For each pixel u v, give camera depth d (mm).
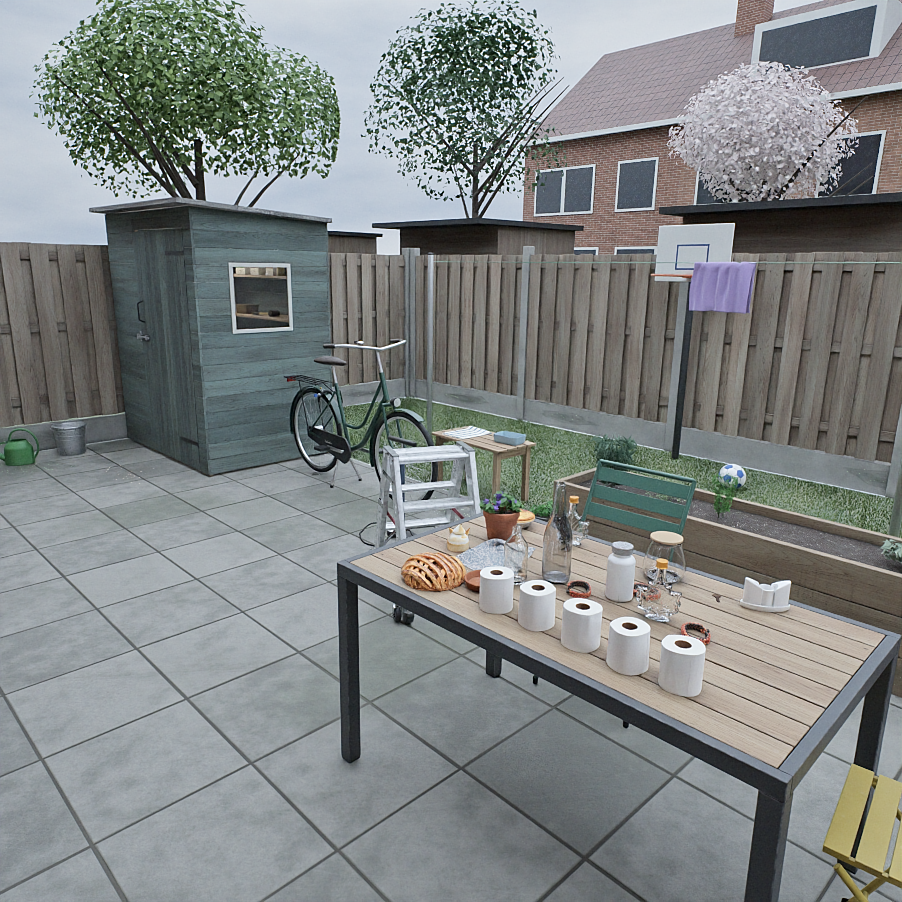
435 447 3656
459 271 8286
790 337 5739
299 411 6127
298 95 9565
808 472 5814
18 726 2622
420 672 2987
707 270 4314
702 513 3633
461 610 1976
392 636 3272
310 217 5772
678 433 6324
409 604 2054
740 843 2131
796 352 5725
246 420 5793
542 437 7124
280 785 2335
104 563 4027
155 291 5808
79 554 4147
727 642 1830
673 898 1943
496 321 7993
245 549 4248
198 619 3408
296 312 5925
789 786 1347
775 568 3153
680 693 1597
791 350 5750
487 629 1874
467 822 2190
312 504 5062
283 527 4610
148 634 3267
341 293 8275
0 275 5962
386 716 2697
